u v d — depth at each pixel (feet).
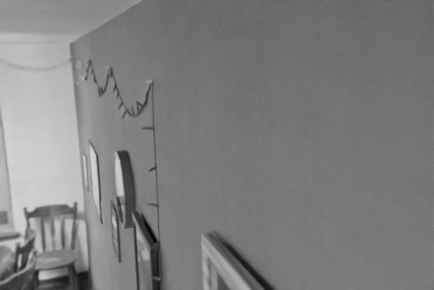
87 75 9.898
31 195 16.335
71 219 16.878
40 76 15.795
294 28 1.611
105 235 9.551
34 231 13.956
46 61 15.775
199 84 2.685
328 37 1.425
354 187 1.366
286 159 1.748
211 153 2.591
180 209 3.386
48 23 6.524
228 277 2.185
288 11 1.641
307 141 1.592
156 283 4.208
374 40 1.232
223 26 2.243
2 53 15.362
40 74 15.785
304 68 1.570
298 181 1.676
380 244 1.283
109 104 6.921
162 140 3.751
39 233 16.630
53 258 15.752
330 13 1.406
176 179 3.421
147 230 4.513
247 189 2.139
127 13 4.711
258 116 1.952
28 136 15.990
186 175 3.143
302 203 1.664
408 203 1.167
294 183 1.706
